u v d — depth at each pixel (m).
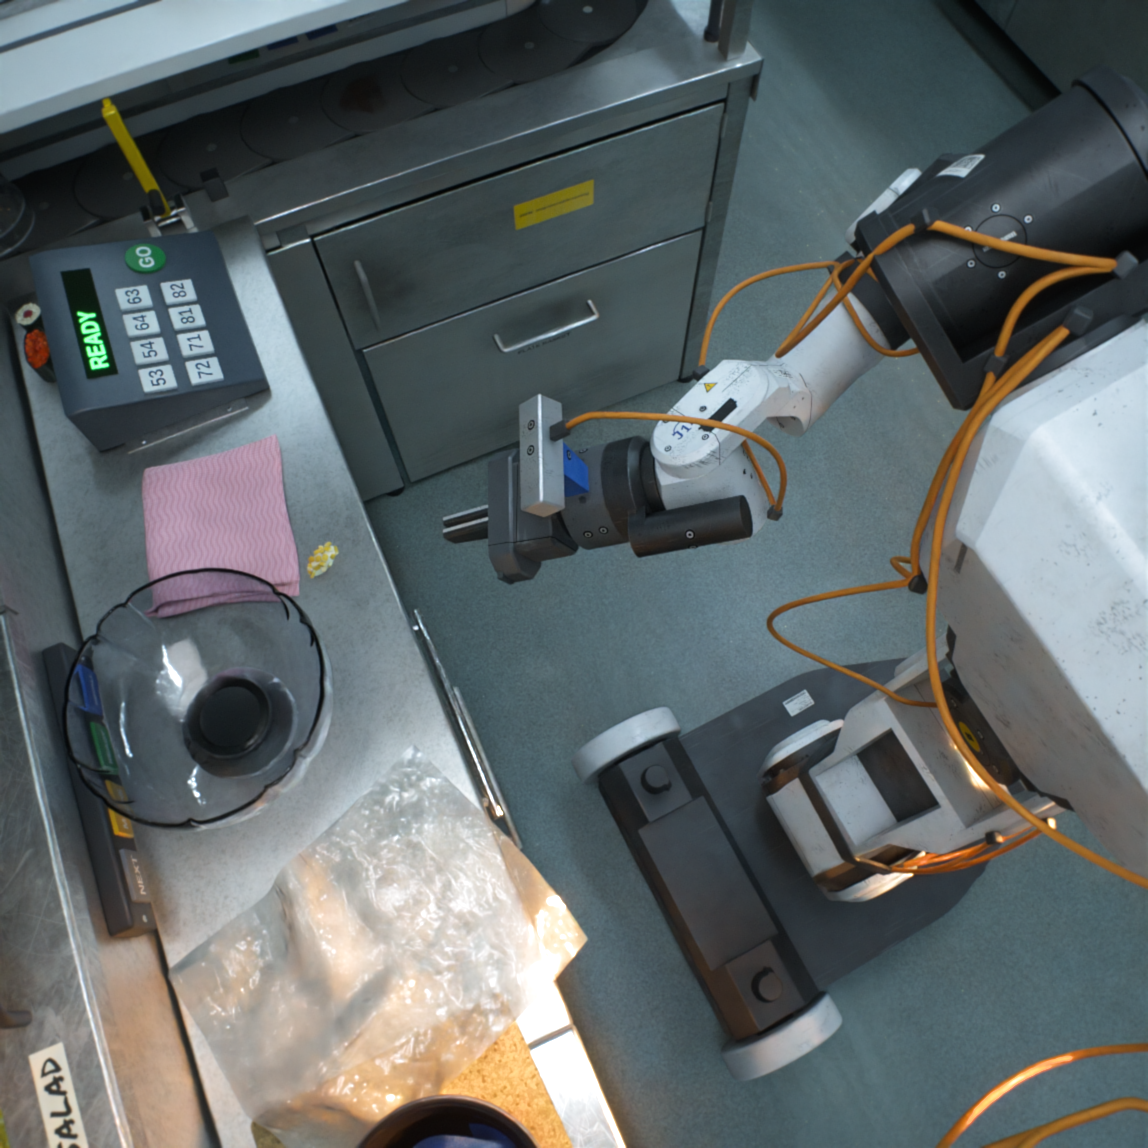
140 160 1.052
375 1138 0.674
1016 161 0.444
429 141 1.211
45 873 0.679
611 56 1.278
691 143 1.373
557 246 1.453
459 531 0.845
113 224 1.161
